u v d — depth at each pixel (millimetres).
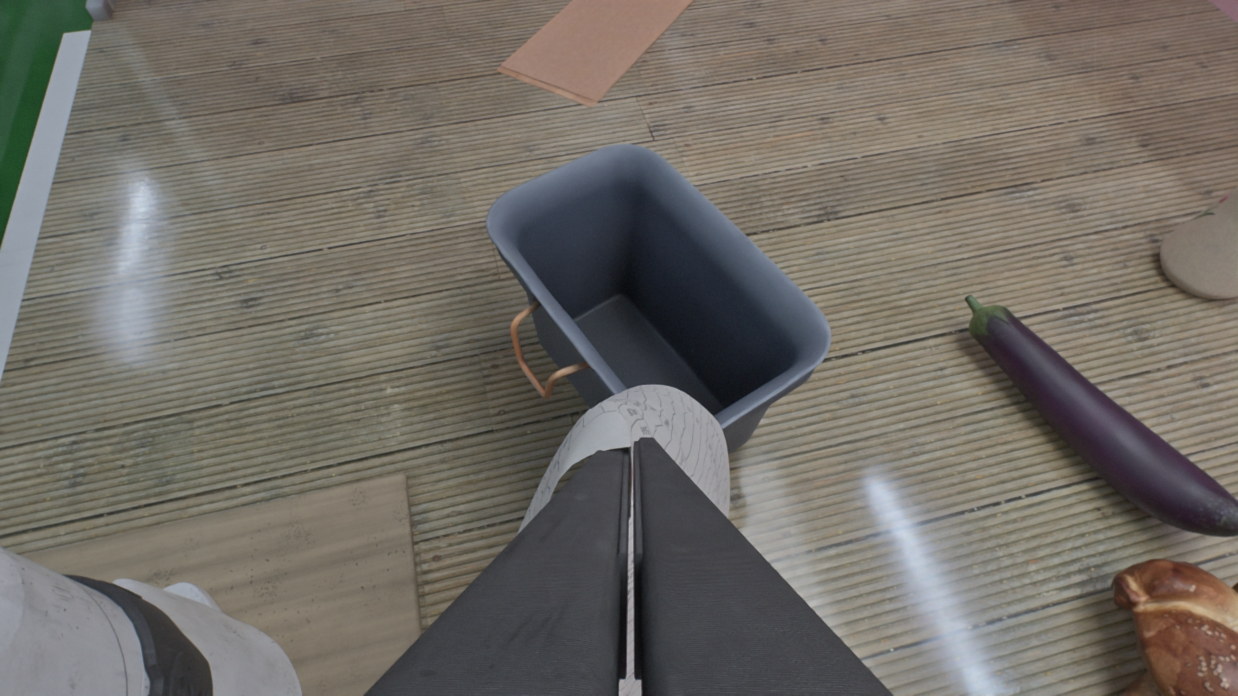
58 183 656
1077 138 712
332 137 696
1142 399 545
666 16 816
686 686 64
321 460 507
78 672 253
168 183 658
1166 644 396
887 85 754
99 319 572
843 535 482
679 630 74
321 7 819
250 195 651
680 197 469
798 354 415
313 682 418
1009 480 506
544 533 102
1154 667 395
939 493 500
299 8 817
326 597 445
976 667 437
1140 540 483
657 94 740
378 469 504
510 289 595
